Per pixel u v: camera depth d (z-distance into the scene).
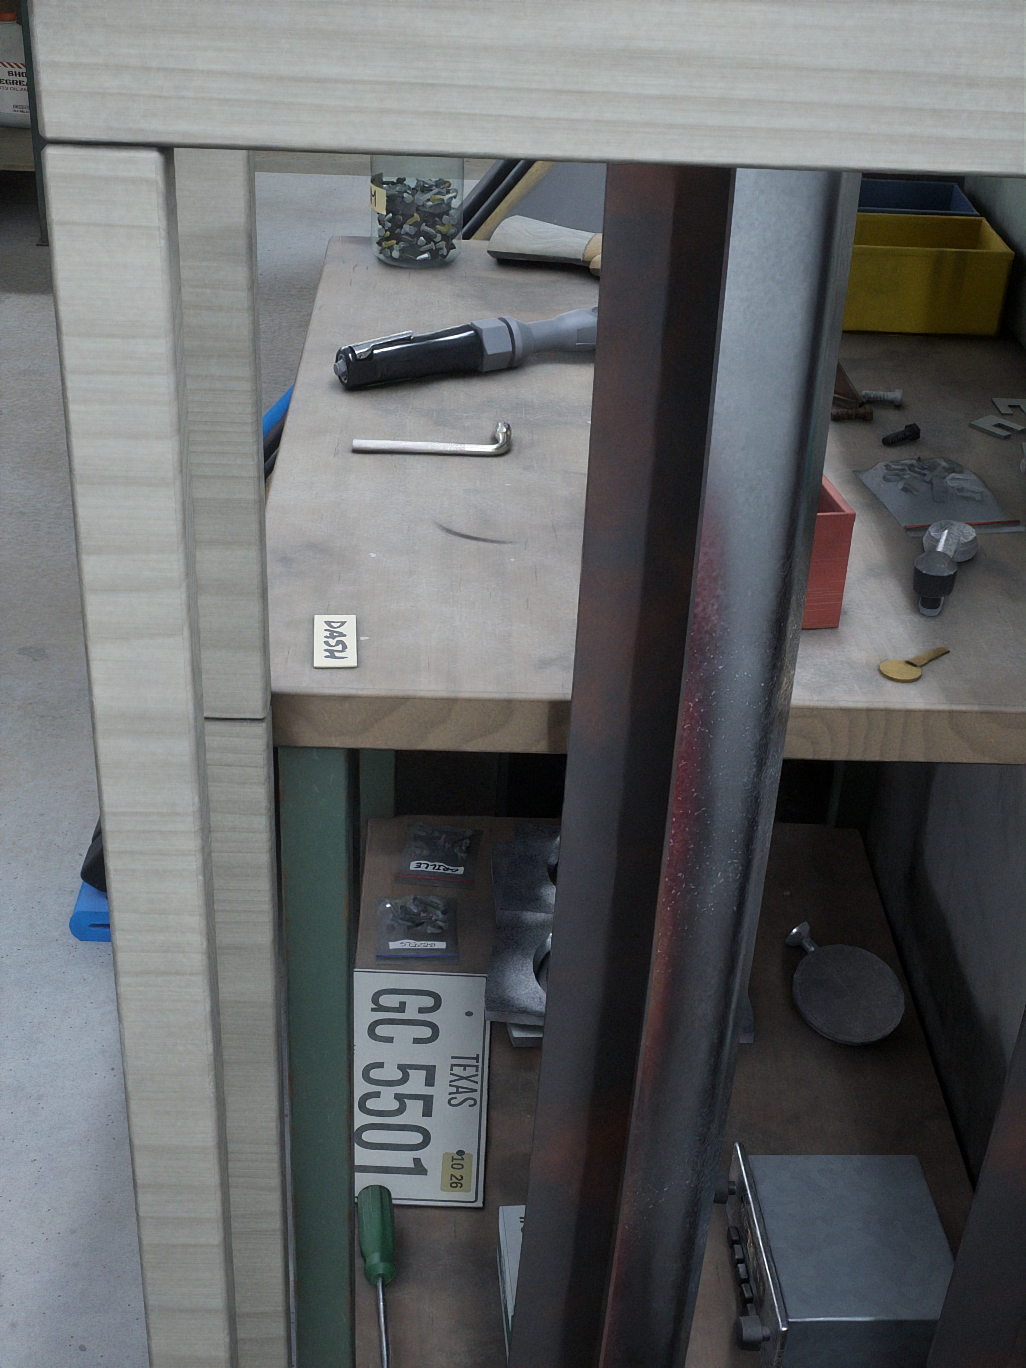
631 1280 0.928
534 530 1.190
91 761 2.570
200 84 0.576
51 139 0.585
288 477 1.247
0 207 4.901
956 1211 1.549
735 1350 1.414
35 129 4.486
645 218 0.781
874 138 0.589
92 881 2.204
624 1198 0.895
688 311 0.805
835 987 1.732
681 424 0.832
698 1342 1.419
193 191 0.827
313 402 1.367
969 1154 1.863
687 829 0.786
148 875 0.730
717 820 0.790
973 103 0.584
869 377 1.463
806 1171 1.490
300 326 4.179
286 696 1.003
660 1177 0.896
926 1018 2.039
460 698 1.006
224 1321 0.862
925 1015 2.044
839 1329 1.365
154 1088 0.787
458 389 1.403
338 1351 1.284
